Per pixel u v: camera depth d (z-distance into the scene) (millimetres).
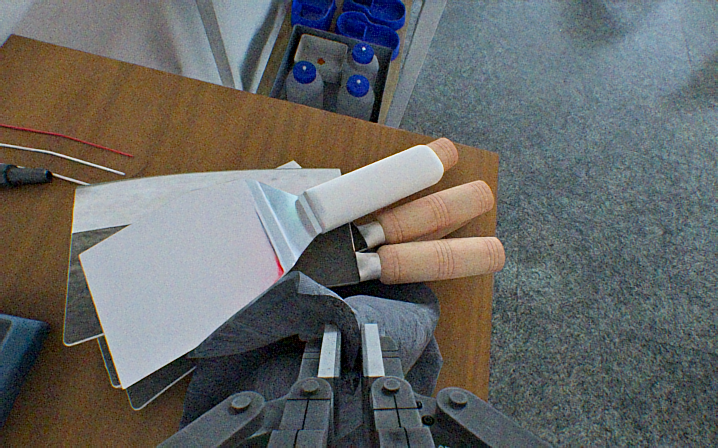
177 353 229
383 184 281
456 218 306
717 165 1639
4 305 287
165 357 230
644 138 1633
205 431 88
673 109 1729
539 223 1391
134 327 237
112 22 541
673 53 1880
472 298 346
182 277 240
